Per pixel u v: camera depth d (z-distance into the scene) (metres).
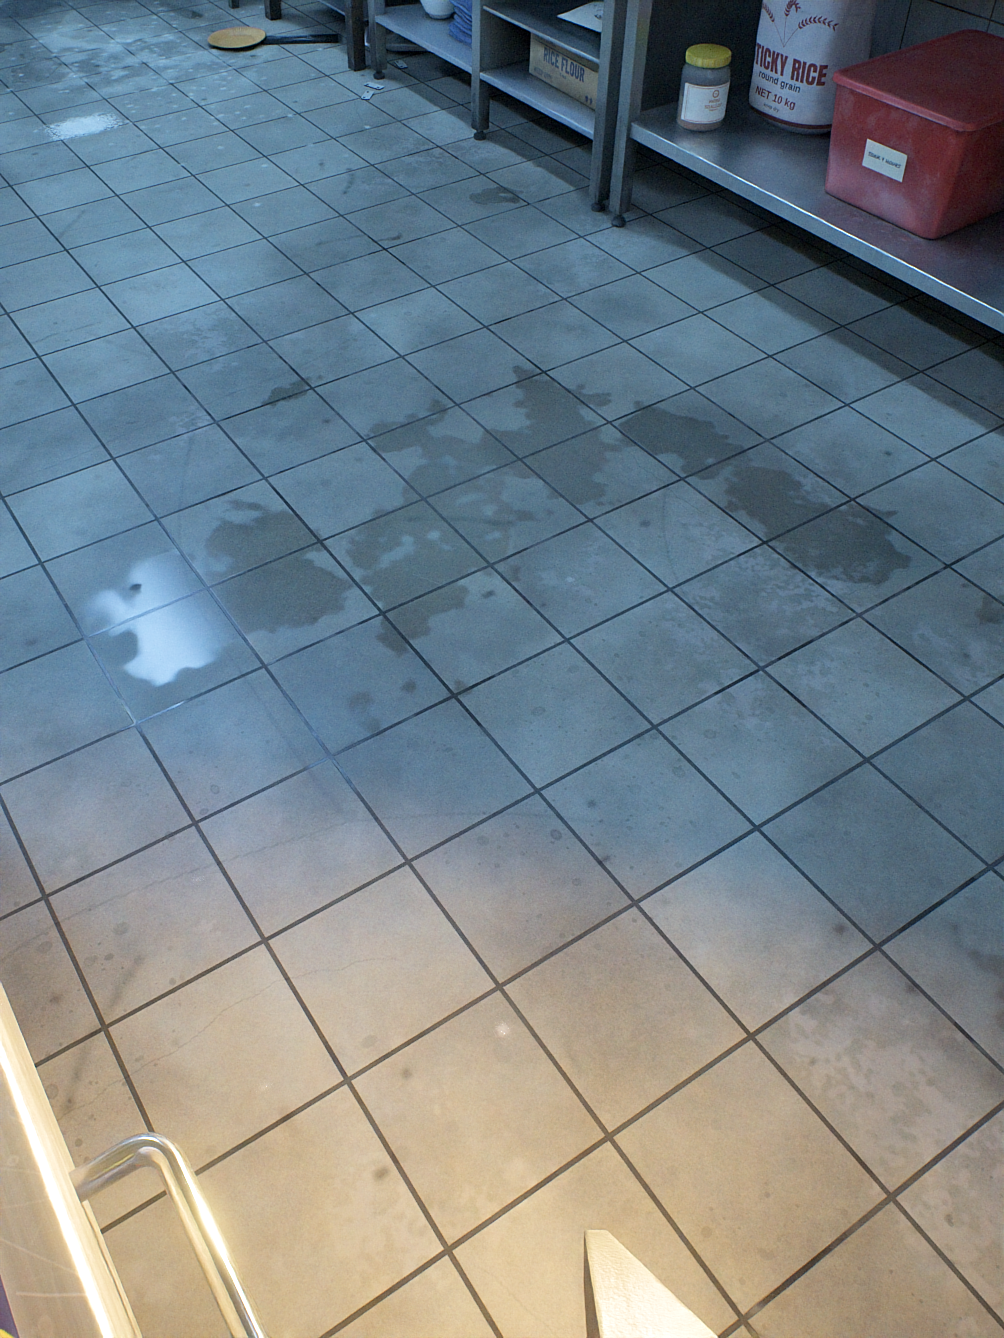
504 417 2.106
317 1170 1.173
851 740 1.560
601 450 2.031
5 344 2.308
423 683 1.644
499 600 1.764
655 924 1.366
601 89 2.512
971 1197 1.146
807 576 1.792
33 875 1.426
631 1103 1.217
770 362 2.223
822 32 2.259
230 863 1.435
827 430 2.064
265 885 1.412
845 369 2.203
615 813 1.480
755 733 1.571
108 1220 1.142
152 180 2.840
